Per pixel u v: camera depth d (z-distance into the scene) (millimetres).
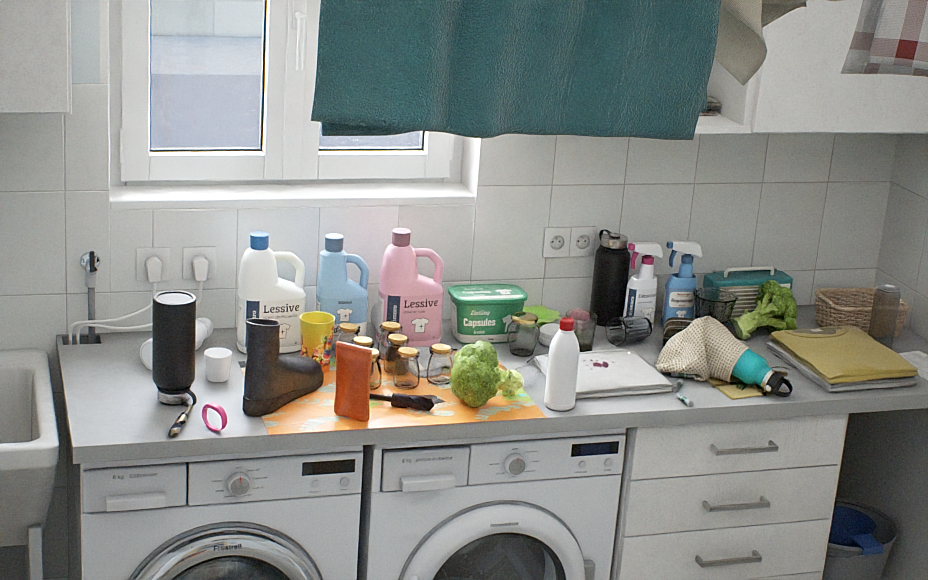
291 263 3599
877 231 4253
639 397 3534
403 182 3924
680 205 4037
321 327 3476
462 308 3735
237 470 3247
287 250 3746
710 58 1687
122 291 3655
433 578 3444
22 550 3792
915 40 1411
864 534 4011
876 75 3704
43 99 3131
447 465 3398
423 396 3443
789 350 3809
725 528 3670
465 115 1597
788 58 3615
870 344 3838
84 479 3149
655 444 3527
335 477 3323
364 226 3786
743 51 1821
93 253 3530
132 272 3646
